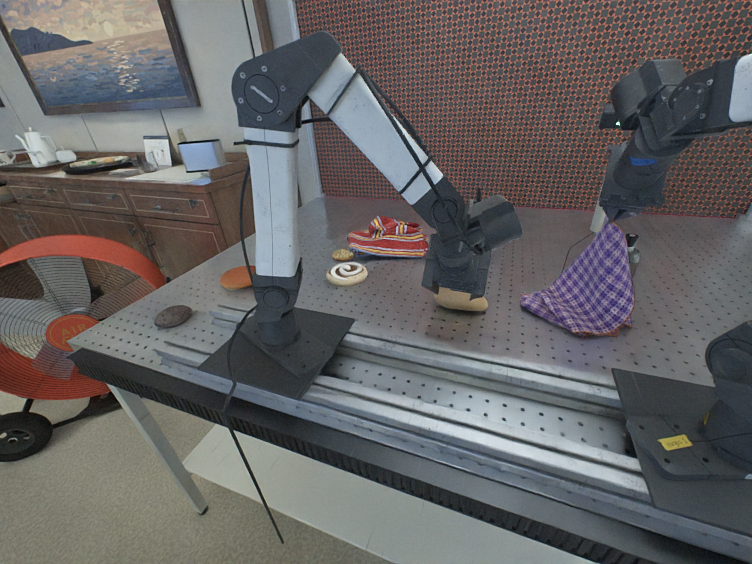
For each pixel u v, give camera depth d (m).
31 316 1.252
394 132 0.390
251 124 0.368
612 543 0.339
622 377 0.461
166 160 1.761
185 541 1.005
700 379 0.507
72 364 1.372
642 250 0.885
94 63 1.763
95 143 2.105
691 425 0.383
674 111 0.349
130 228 1.617
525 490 0.387
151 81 1.685
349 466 0.453
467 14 1.015
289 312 0.528
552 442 0.391
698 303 0.671
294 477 0.930
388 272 0.859
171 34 1.498
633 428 0.384
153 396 0.584
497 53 1.036
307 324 0.609
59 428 1.389
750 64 0.288
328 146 1.395
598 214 0.645
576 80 1.001
